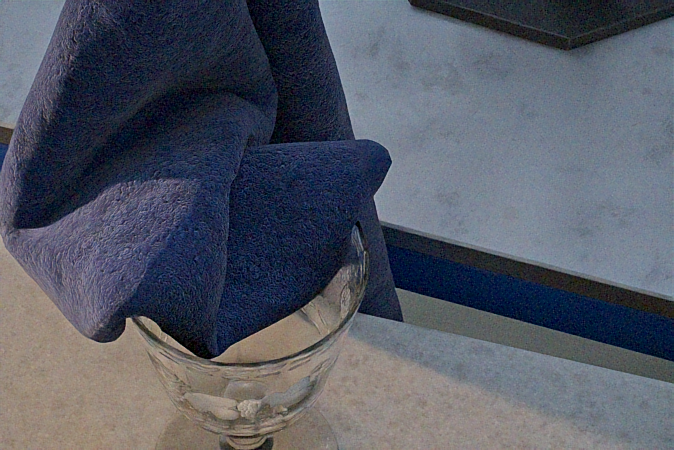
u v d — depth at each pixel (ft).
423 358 2.481
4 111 2.790
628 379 2.470
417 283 2.784
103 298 1.934
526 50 2.903
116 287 1.927
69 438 2.387
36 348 2.473
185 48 1.954
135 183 1.997
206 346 1.991
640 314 2.672
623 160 2.767
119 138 2.106
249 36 2.029
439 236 2.667
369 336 2.501
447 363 2.477
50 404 2.418
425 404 2.436
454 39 2.913
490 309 2.779
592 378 2.470
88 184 2.066
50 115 1.990
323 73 2.190
